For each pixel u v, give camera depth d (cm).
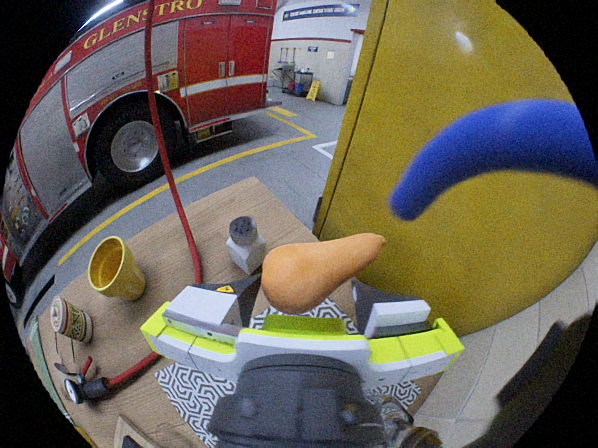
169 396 14.9
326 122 319.2
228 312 9.1
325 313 28.5
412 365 6.3
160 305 24.3
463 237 21.3
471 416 6.6
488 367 12.0
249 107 188.1
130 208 140.4
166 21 42.7
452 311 26.9
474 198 17.7
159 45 62.3
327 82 406.6
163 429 9.9
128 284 19.7
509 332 12.9
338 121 335.2
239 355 6.3
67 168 61.4
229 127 200.4
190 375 18.5
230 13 72.6
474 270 21.0
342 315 28.5
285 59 438.1
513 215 12.9
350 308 29.6
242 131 255.4
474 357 17.2
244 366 6.2
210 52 103.4
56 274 63.5
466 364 17.7
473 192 17.5
